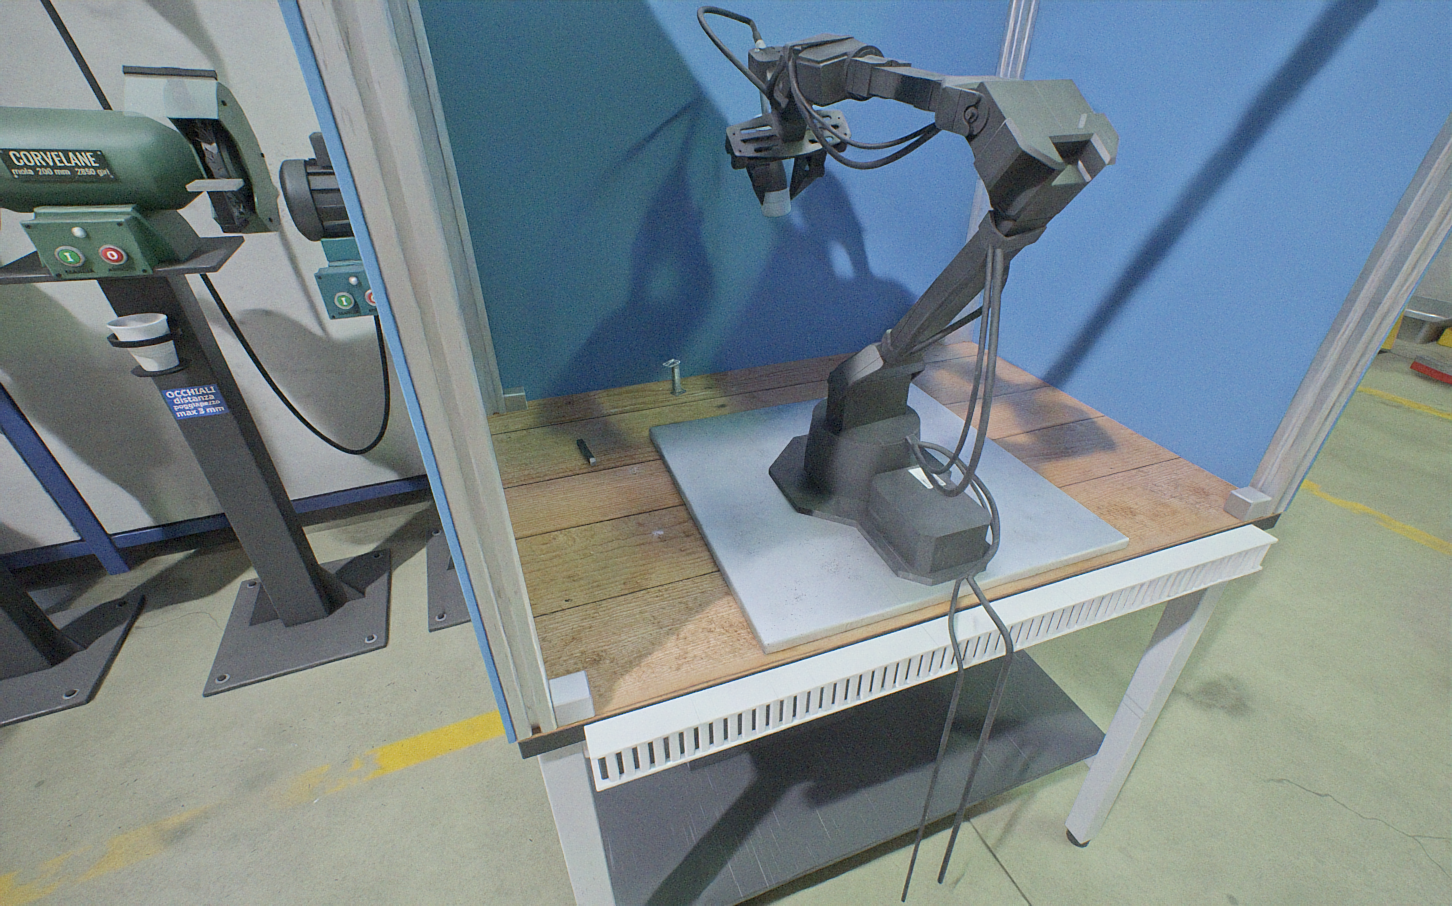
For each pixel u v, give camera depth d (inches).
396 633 61.00
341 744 51.24
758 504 29.42
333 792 47.96
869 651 23.04
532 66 31.07
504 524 15.88
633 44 32.09
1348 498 80.97
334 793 47.90
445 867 43.57
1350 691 56.52
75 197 41.18
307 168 44.44
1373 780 49.79
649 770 20.83
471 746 51.10
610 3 30.96
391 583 66.75
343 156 11.23
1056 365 40.79
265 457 54.96
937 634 23.73
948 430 35.36
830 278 42.41
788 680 21.94
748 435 34.74
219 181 41.45
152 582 66.83
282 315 62.27
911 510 25.49
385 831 45.57
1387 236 24.15
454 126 31.13
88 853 44.87
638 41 32.10
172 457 64.55
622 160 34.49
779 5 33.55
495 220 33.73
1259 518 29.68
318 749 50.88
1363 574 69.18
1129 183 34.04
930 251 44.12
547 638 23.28
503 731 52.25
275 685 55.99
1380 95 24.68
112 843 45.35
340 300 45.71
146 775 49.34
